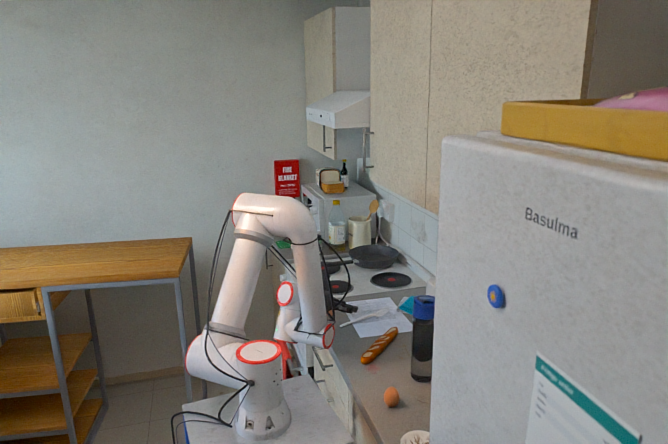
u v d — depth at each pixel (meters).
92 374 2.762
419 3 1.456
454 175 0.767
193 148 2.893
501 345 0.684
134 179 2.850
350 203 2.737
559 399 0.575
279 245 2.766
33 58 2.571
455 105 1.310
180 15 2.699
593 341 0.519
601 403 0.513
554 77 0.949
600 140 0.570
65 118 2.679
